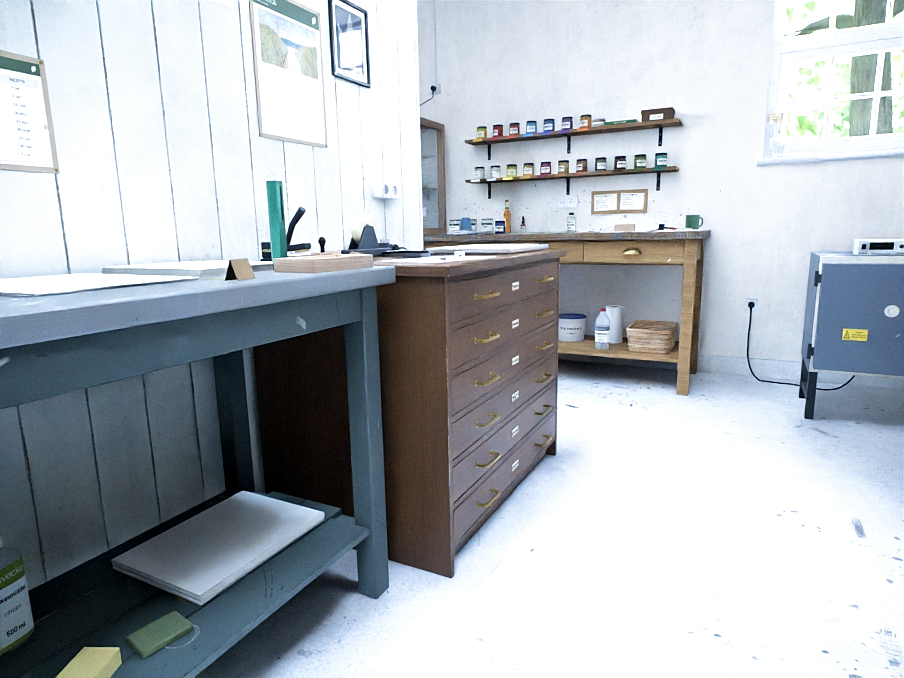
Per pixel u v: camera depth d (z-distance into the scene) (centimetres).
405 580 154.3
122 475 142.9
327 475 169.4
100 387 136.5
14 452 121.1
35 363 72.2
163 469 153.1
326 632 134.9
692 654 125.5
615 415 285.2
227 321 98.6
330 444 166.7
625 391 326.2
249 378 177.8
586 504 194.4
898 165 303.2
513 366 185.8
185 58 150.7
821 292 254.3
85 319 73.3
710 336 360.8
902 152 299.1
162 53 144.8
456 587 150.8
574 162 381.6
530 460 207.9
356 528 142.9
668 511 188.5
